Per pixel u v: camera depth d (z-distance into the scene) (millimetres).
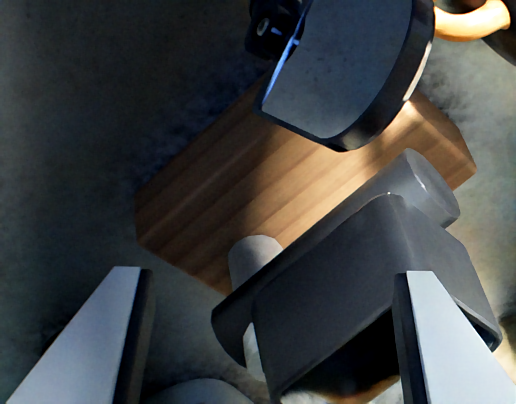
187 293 410
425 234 299
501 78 384
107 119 337
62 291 385
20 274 372
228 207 346
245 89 348
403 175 314
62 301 389
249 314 331
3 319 385
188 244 352
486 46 370
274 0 267
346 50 235
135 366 133
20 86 315
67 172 346
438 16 290
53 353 128
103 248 377
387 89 216
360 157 350
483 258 455
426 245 293
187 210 341
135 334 136
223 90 345
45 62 313
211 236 353
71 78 320
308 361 285
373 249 291
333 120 228
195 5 318
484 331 312
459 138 379
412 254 284
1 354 398
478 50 370
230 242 358
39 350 404
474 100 387
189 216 343
